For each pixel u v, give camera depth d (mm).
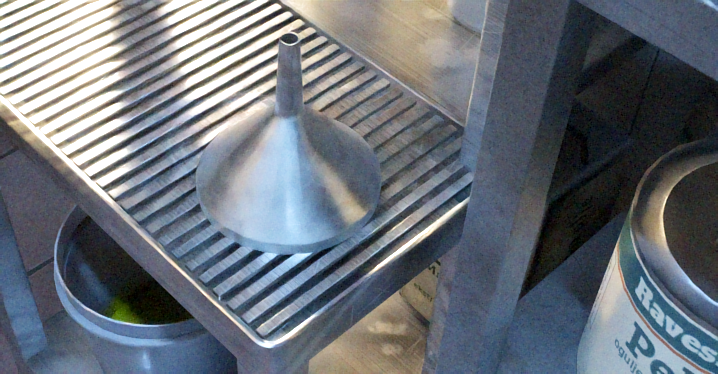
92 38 686
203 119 635
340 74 672
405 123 642
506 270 552
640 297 542
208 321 556
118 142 618
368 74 673
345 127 603
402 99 673
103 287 1004
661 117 1022
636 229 544
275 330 531
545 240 852
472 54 696
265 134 556
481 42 552
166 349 872
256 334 523
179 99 695
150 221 618
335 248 569
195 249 566
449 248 611
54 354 1014
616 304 573
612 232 744
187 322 845
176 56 676
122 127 630
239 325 526
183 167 606
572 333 680
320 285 550
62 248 908
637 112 1045
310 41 718
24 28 687
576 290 705
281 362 531
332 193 563
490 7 533
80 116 633
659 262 533
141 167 607
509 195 508
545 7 426
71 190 617
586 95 1083
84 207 615
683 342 523
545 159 499
